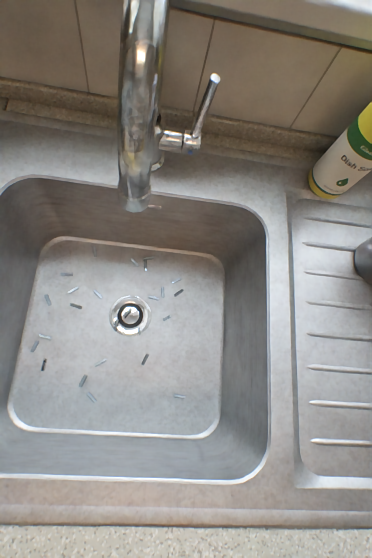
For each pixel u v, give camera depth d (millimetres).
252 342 464
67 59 406
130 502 342
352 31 334
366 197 510
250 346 469
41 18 361
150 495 347
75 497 336
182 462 414
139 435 517
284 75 406
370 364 436
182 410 540
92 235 588
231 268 593
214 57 390
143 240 594
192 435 531
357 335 444
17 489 331
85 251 594
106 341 553
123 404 528
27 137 450
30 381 517
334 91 423
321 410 408
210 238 572
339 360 431
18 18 363
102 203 489
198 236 567
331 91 423
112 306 571
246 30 357
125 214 514
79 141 460
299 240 476
